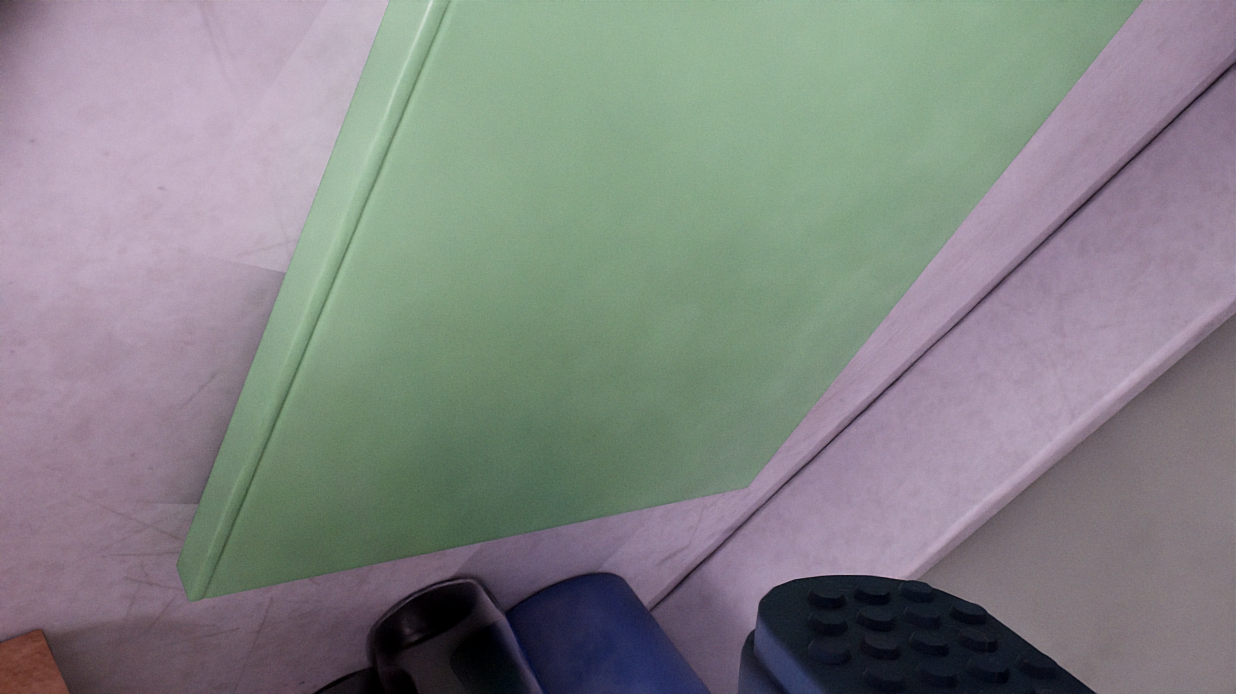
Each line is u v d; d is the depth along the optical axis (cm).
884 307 29.9
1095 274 33.4
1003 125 25.9
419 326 20.5
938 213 27.5
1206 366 33.0
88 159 15.7
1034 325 34.3
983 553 36.2
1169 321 32.0
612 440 27.7
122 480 21.1
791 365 29.7
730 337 26.8
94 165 15.8
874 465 36.8
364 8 16.1
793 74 20.6
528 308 21.8
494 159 18.3
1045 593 34.9
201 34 15.2
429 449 23.8
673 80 19.0
